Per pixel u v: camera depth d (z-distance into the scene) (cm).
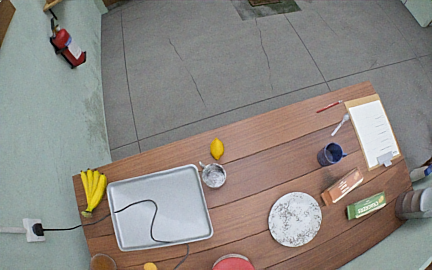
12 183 54.9
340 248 73.3
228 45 189.7
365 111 89.8
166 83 179.9
